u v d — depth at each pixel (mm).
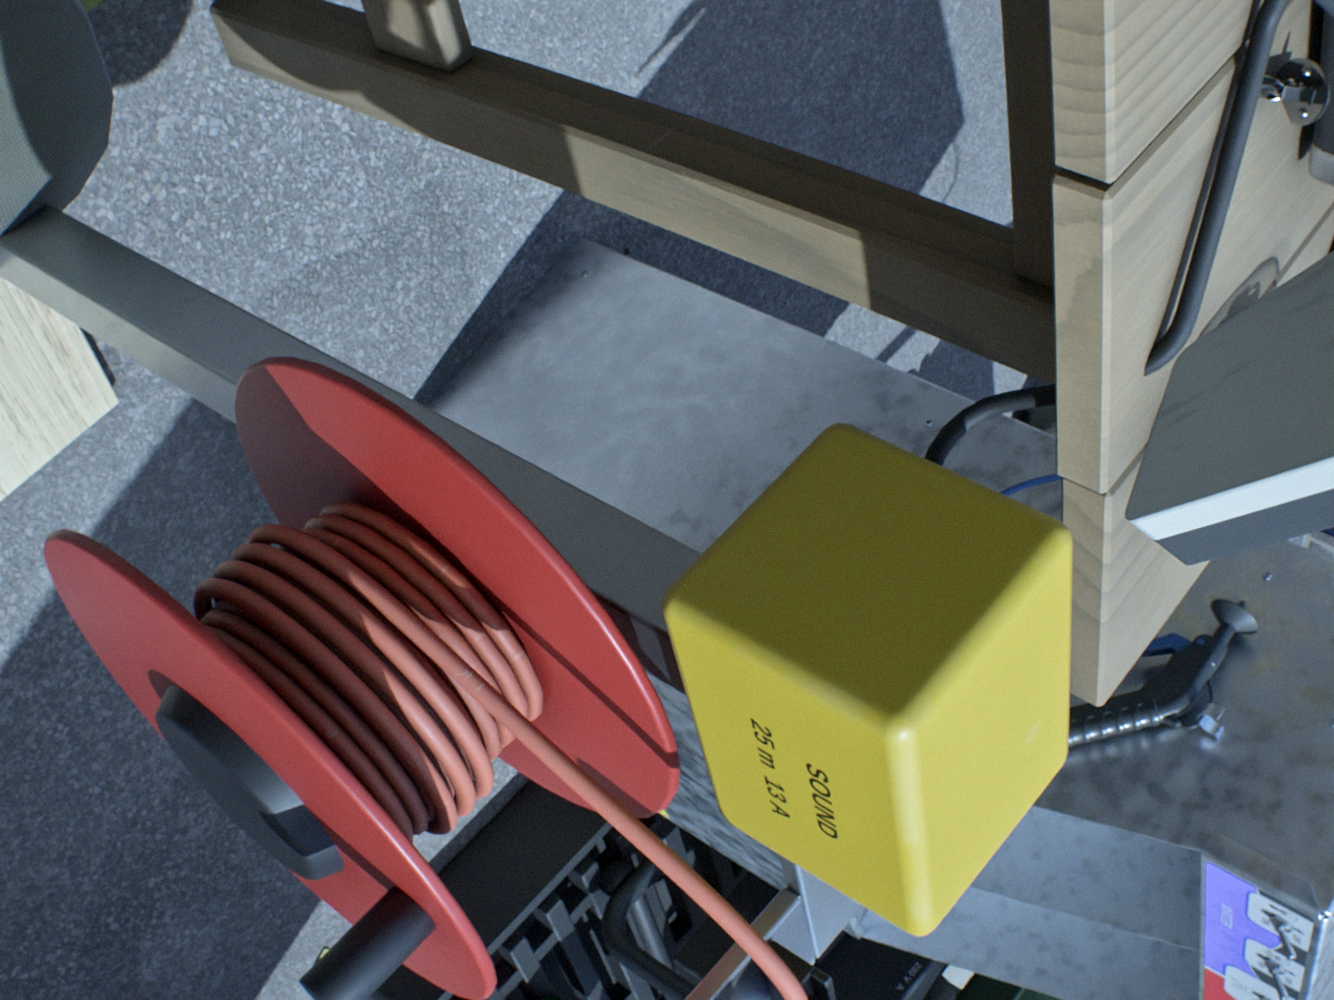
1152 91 486
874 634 506
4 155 876
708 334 1357
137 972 1399
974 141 1943
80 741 1247
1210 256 548
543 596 595
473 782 654
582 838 1694
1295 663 1048
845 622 511
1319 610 1063
